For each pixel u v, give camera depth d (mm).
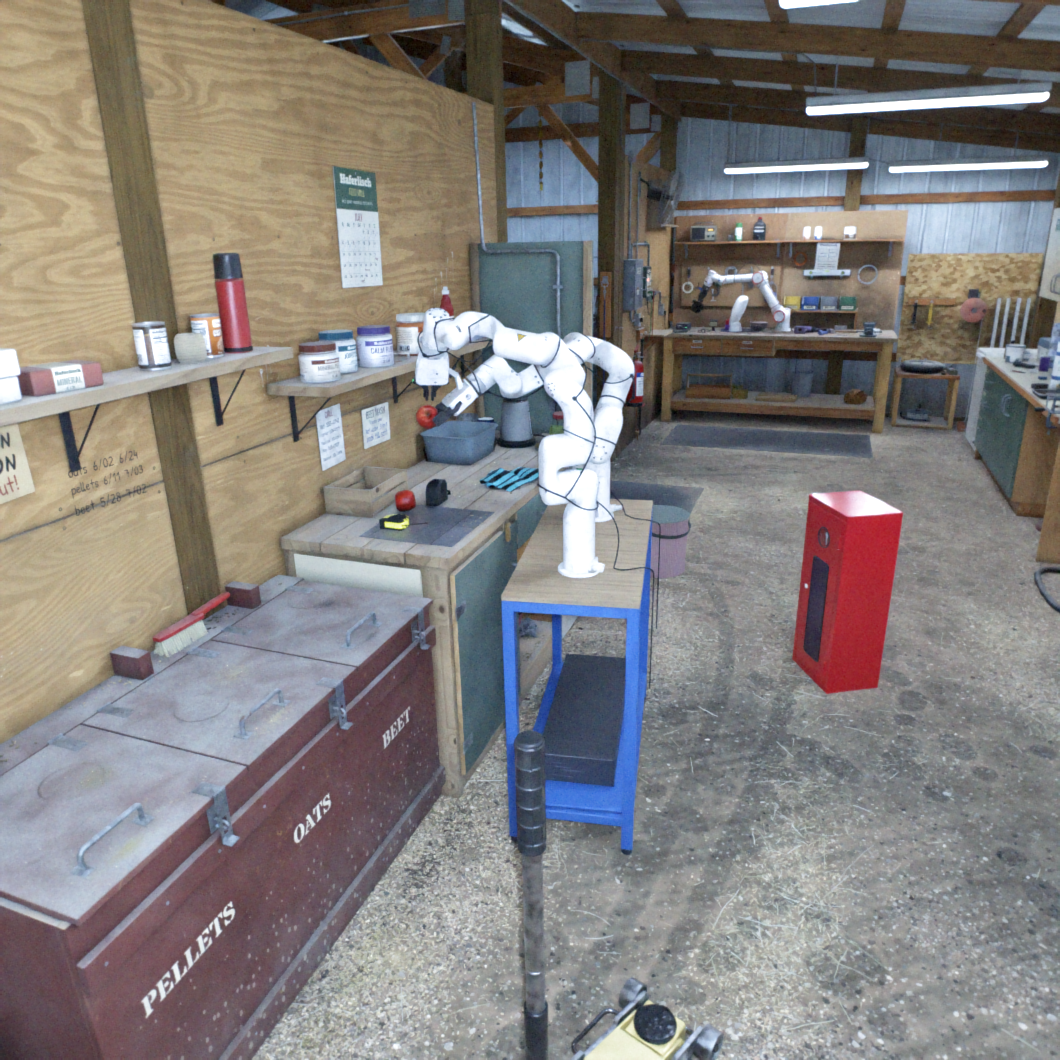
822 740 3018
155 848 1443
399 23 4015
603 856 2477
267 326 2479
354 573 2543
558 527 2778
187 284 2152
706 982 2043
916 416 7873
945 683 3373
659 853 2483
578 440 2240
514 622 2284
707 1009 1970
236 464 2409
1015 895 2277
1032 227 7343
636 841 2536
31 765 1684
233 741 1754
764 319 8258
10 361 1537
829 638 3267
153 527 2125
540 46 6214
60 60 1732
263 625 2293
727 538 5067
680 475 6434
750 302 8231
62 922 1307
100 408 1930
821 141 7726
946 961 2076
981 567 4529
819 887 2333
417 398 3450
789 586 4351
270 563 2610
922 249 7718
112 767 1673
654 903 2296
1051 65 4057
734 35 4516
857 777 2805
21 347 1720
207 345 2123
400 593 2504
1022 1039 1862
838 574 3158
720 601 4197
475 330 2357
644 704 3287
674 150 8079
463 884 2383
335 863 2089
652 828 2590
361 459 3073
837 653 3265
